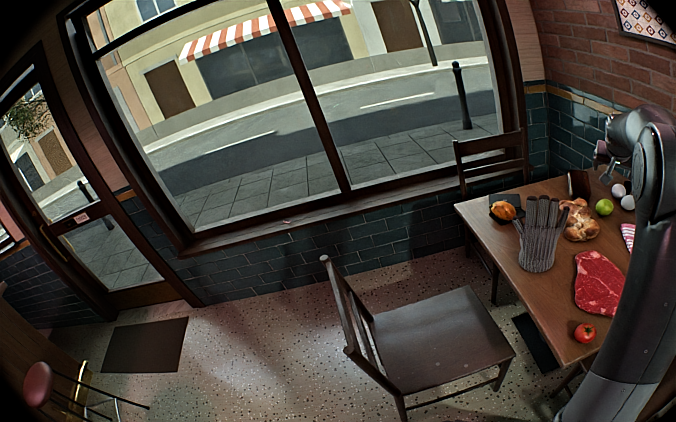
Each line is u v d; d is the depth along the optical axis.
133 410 1.388
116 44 1.082
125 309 2.256
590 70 1.002
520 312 1.499
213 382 1.551
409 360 1.010
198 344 1.827
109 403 1.432
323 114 1.509
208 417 1.340
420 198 1.700
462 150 1.489
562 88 1.274
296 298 2.013
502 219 1.058
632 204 0.871
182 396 1.479
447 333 1.063
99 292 2.107
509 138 1.459
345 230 1.848
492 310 1.569
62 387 1.289
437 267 1.947
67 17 0.831
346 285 1.056
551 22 1.051
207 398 1.455
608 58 0.849
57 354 1.422
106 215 1.702
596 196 1.028
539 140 1.615
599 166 1.181
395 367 1.000
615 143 0.465
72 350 1.923
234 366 1.635
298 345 1.691
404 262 2.059
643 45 0.609
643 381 0.159
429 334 1.081
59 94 1.081
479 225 1.085
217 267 1.914
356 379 1.431
